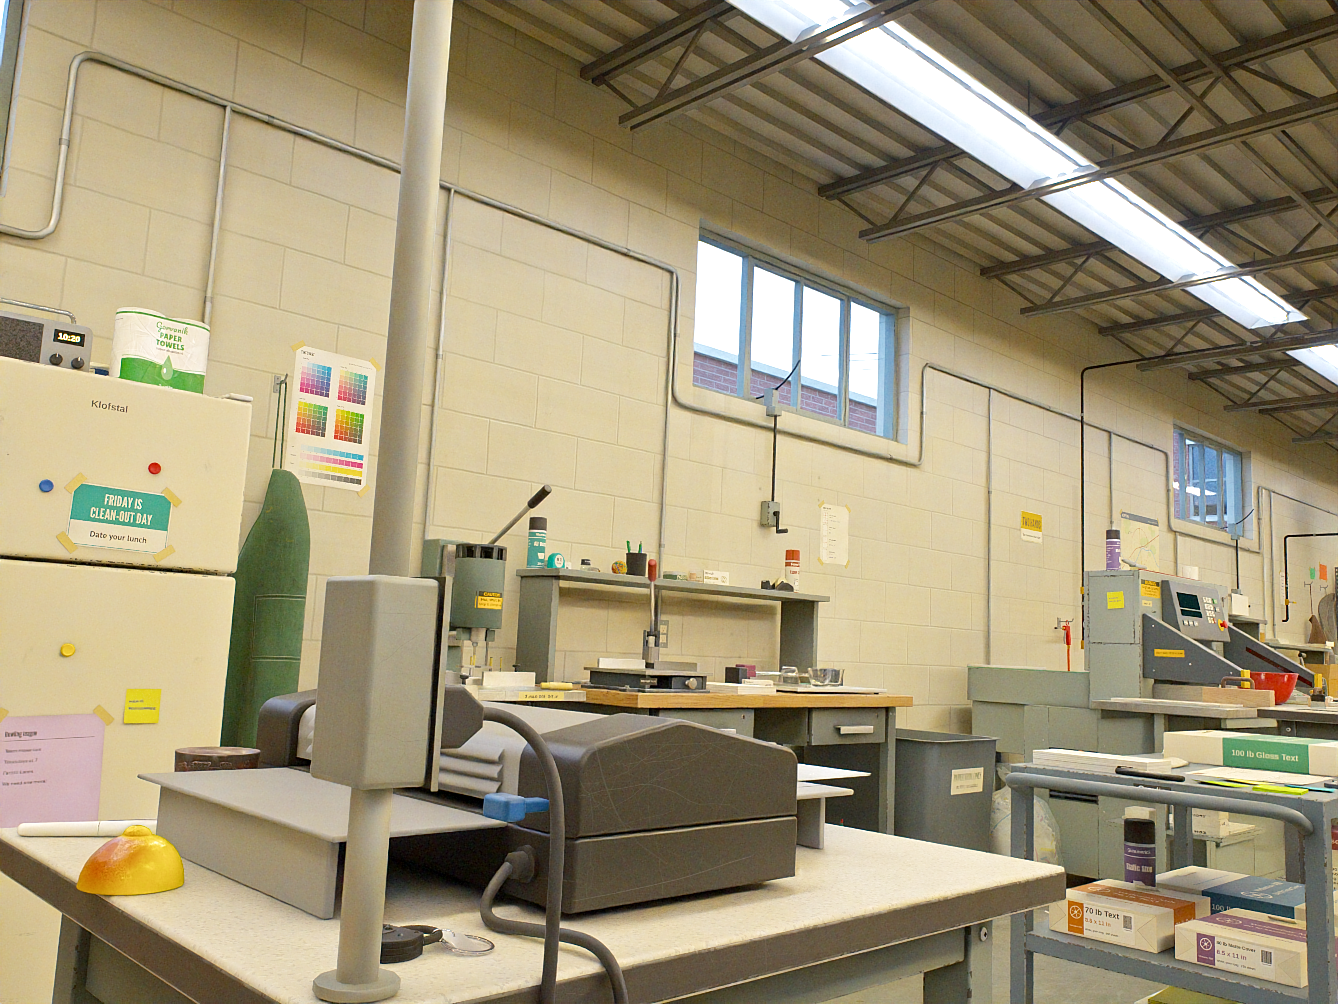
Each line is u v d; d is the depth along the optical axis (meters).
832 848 1.073
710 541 4.749
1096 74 4.281
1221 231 5.845
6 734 2.332
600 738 0.768
